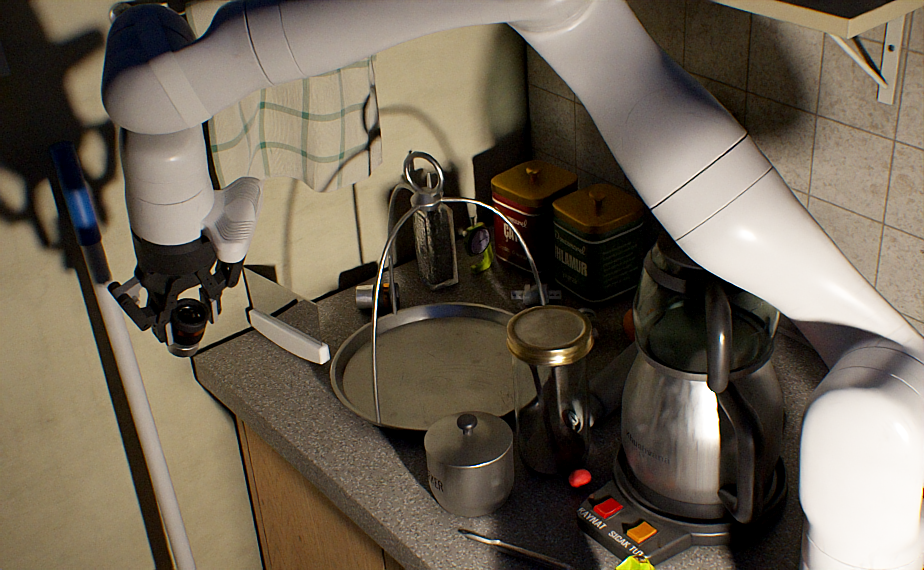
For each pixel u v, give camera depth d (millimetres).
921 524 943
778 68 1413
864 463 908
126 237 1497
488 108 1782
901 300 1399
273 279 1658
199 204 1075
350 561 1545
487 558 1259
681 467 1212
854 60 1328
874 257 1406
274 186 1602
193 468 1698
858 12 1094
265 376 1558
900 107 1305
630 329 1540
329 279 1719
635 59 950
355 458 1408
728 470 1207
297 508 1629
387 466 1392
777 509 1262
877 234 1390
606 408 1416
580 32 967
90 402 1556
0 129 1355
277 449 1485
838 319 950
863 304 937
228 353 1607
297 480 1589
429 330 1615
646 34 963
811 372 1491
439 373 1531
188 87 944
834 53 1345
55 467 1561
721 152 904
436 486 1303
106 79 946
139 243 1106
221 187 1443
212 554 1780
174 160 1021
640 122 928
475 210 1844
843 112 1364
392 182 1723
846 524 948
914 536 936
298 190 1628
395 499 1344
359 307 1661
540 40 974
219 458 1719
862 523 939
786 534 1262
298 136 1501
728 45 1459
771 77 1426
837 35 1098
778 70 1414
